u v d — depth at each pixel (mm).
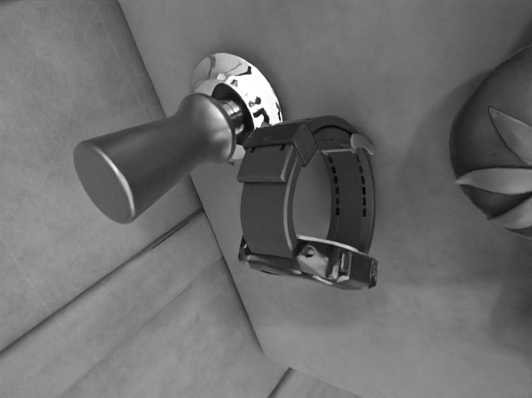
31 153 202
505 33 120
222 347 311
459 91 136
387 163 168
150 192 149
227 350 315
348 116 168
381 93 154
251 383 339
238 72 182
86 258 225
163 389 269
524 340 170
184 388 283
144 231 253
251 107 182
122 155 141
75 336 215
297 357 301
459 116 110
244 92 181
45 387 204
